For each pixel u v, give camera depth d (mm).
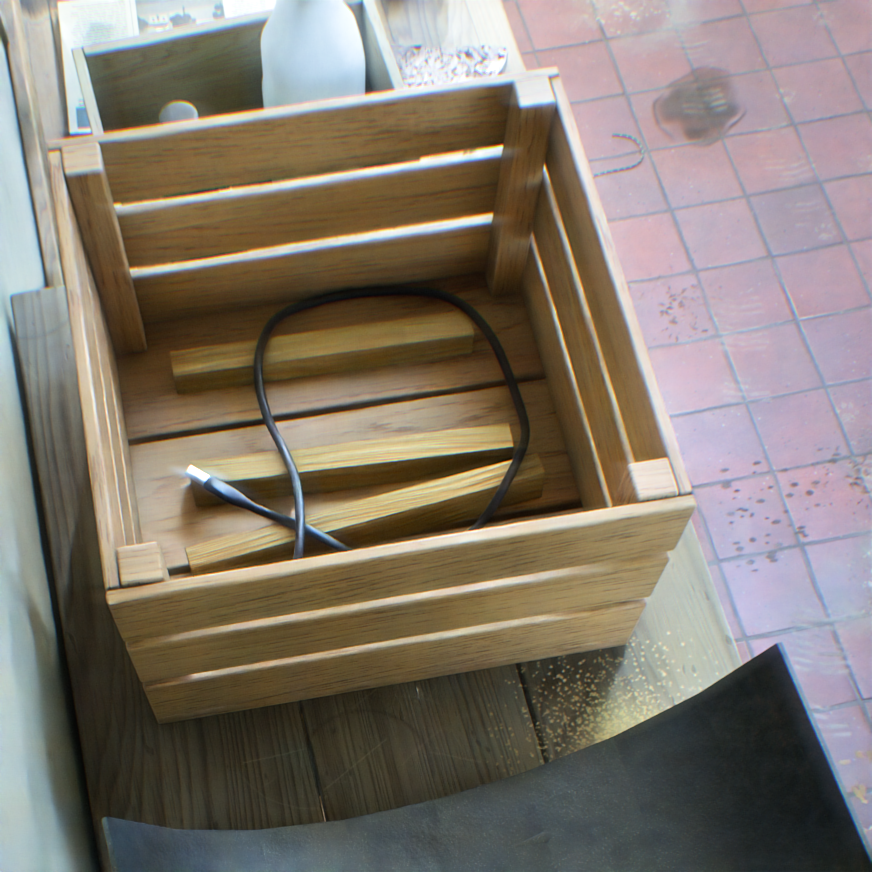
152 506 768
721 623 750
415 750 725
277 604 610
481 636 693
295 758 725
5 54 1249
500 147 1208
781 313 2303
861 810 1984
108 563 585
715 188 2402
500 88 683
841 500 2171
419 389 794
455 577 617
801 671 2064
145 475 775
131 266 760
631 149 2436
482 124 705
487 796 671
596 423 704
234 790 718
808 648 2078
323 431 784
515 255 782
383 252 788
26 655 640
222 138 681
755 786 595
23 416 819
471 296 818
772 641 2083
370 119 687
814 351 2274
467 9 1350
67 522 778
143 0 1337
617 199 2396
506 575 625
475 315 783
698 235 2364
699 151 2433
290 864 638
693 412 2236
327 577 592
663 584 759
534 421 785
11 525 679
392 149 710
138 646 629
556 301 740
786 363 2267
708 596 756
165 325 813
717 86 2487
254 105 1234
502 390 793
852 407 2233
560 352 751
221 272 779
